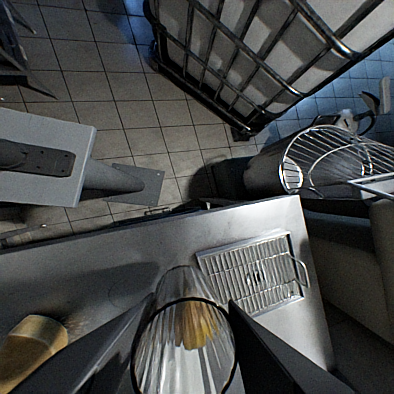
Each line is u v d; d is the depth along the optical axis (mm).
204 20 644
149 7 734
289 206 283
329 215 637
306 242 295
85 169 269
